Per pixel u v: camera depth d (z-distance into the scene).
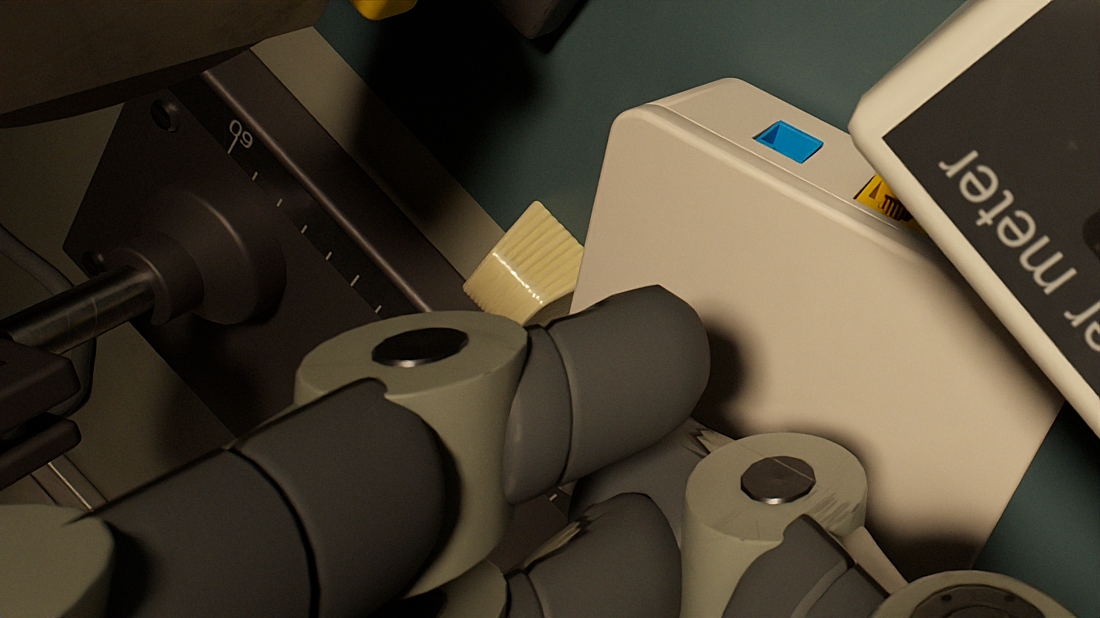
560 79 0.196
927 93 0.093
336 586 0.068
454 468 0.083
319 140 0.224
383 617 0.089
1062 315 0.093
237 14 0.122
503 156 0.209
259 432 0.070
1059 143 0.091
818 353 0.152
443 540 0.083
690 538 0.107
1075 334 0.094
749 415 0.162
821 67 0.173
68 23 0.100
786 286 0.150
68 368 0.179
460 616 0.090
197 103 0.219
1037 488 0.186
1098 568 0.187
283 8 0.129
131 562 0.057
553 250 0.205
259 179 0.220
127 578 0.057
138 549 0.058
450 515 0.083
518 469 0.089
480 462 0.085
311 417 0.074
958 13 0.107
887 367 0.148
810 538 0.103
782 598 0.097
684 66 0.184
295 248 0.224
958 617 0.089
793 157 0.155
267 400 0.249
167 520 0.061
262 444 0.069
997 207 0.093
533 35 0.183
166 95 0.223
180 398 0.293
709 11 0.178
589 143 0.199
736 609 0.099
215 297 0.220
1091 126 0.091
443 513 0.082
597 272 0.164
